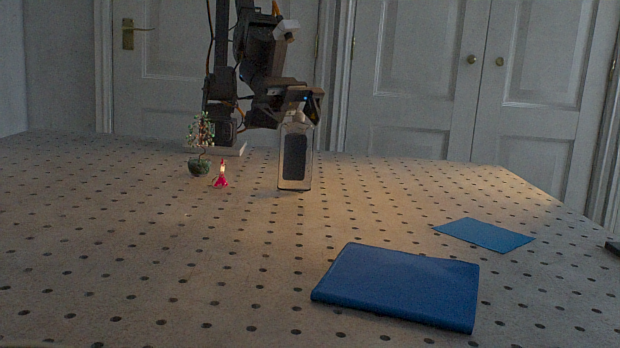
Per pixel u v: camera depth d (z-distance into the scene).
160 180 1.118
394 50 1.957
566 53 1.987
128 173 1.151
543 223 1.046
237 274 0.697
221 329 0.561
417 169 1.451
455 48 1.971
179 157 1.347
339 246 0.829
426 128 2.023
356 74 1.968
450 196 1.193
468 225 0.989
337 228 0.912
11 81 1.822
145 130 1.985
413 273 0.721
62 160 1.214
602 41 1.982
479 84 1.996
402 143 2.033
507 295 0.704
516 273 0.782
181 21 1.903
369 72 1.969
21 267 0.663
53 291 0.610
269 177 1.223
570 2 1.948
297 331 0.576
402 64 1.969
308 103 0.960
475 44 1.964
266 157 1.438
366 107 1.996
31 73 1.915
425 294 0.659
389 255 0.778
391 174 1.363
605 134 2.046
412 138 2.035
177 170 1.214
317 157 1.496
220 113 1.441
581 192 2.106
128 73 1.932
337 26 1.927
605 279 0.788
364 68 1.965
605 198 2.113
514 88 2.010
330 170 1.348
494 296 0.698
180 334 0.545
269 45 0.920
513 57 1.988
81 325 0.545
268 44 0.918
